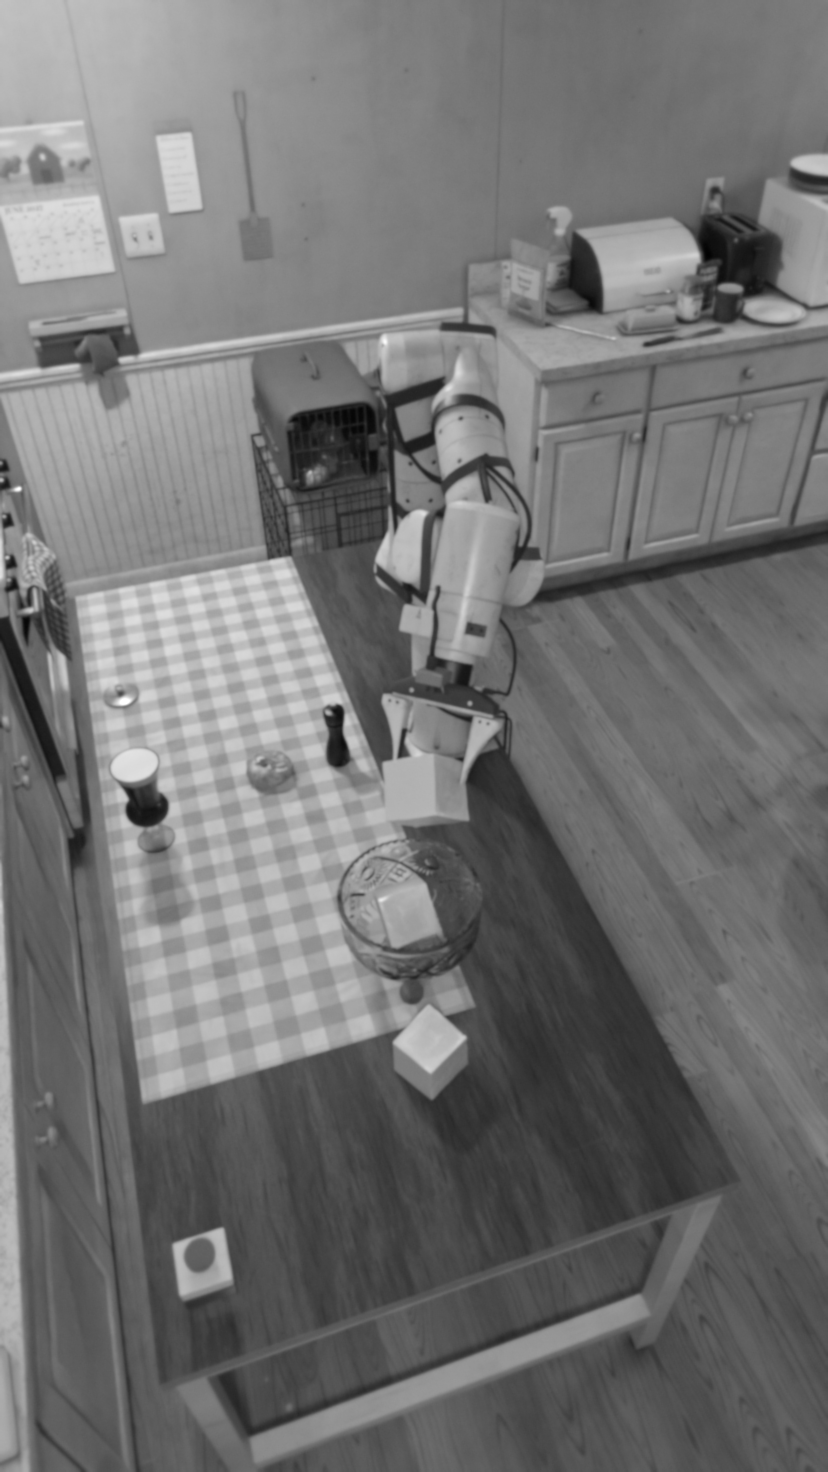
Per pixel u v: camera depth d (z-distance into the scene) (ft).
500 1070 5.198
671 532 12.155
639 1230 7.082
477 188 10.776
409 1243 4.600
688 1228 5.131
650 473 11.465
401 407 5.397
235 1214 4.703
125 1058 5.278
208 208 10.091
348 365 10.576
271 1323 4.373
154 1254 4.582
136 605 8.109
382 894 5.425
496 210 10.990
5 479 9.083
